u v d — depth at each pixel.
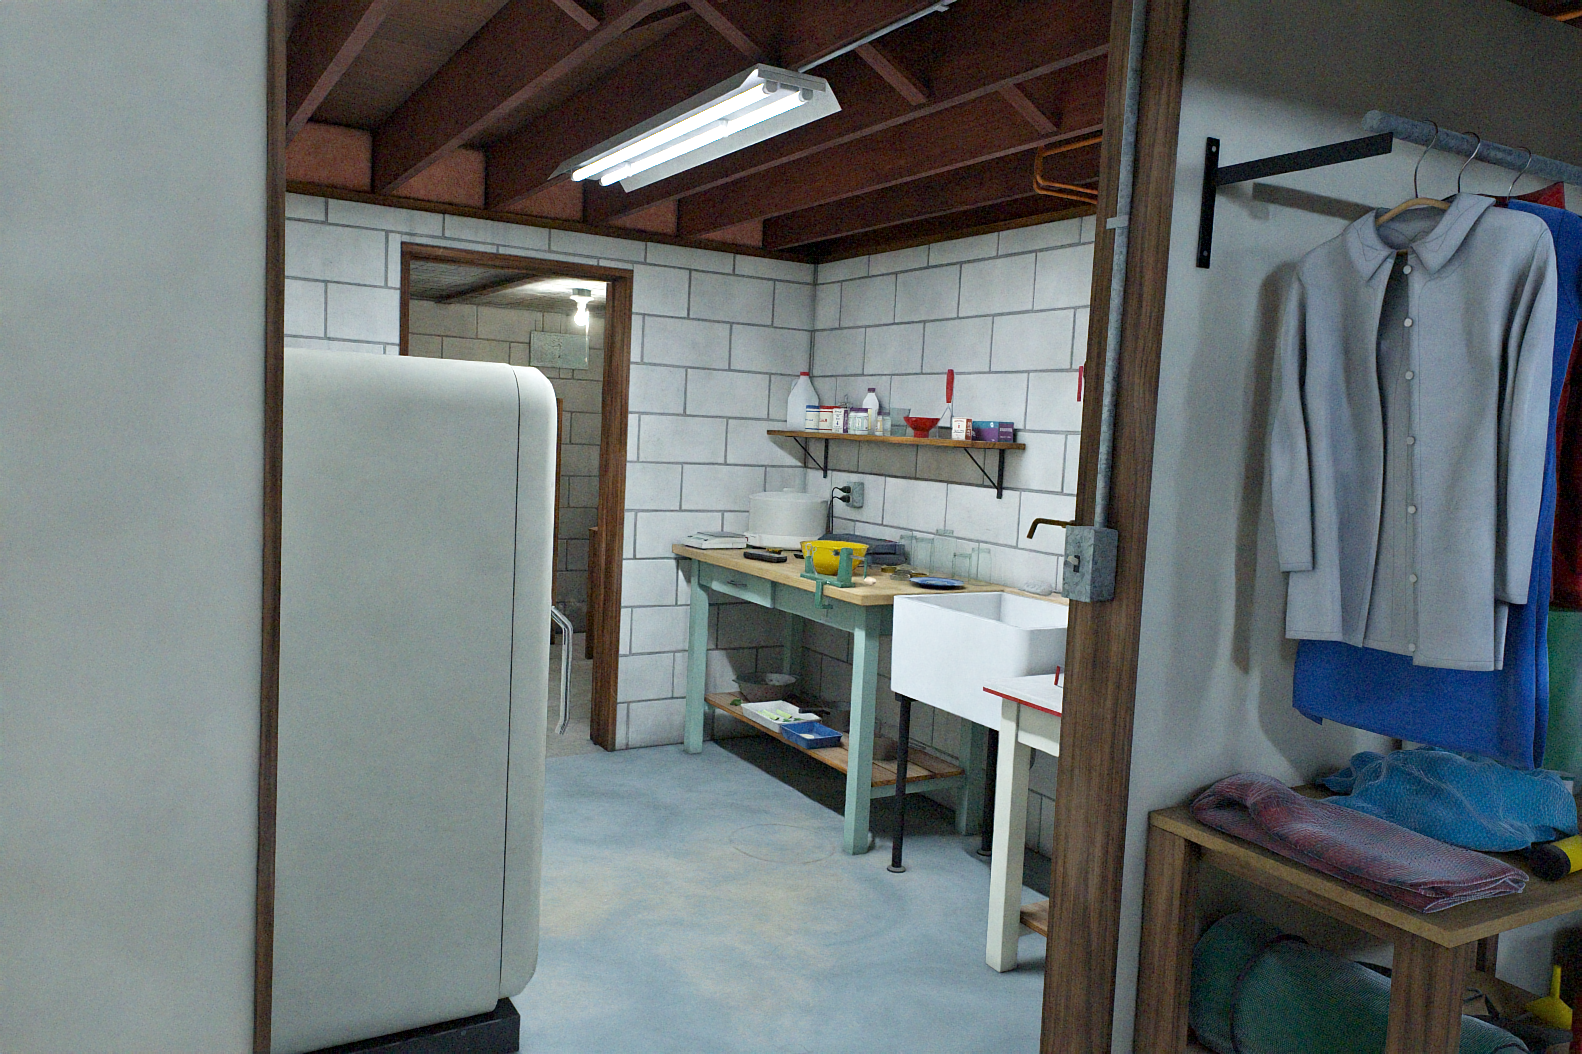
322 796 2.282
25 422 0.979
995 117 3.152
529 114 3.920
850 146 3.764
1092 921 1.723
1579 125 2.117
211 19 1.019
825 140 3.131
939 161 3.362
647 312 4.791
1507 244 1.368
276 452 1.065
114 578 1.021
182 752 1.061
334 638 2.265
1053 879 1.793
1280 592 1.826
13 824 1.002
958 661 3.388
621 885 3.500
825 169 3.894
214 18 1.020
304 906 2.285
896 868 3.714
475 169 4.431
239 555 1.069
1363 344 1.561
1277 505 1.630
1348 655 1.642
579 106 3.592
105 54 0.983
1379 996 1.556
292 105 3.176
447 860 2.419
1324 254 1.587
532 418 2.425
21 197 0.963
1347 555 1.591
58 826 1.018
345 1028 2.353
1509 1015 1.941
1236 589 1.773
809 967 3.031
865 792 3.838
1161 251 1.613
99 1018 1.049
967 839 4.047
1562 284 1.422
